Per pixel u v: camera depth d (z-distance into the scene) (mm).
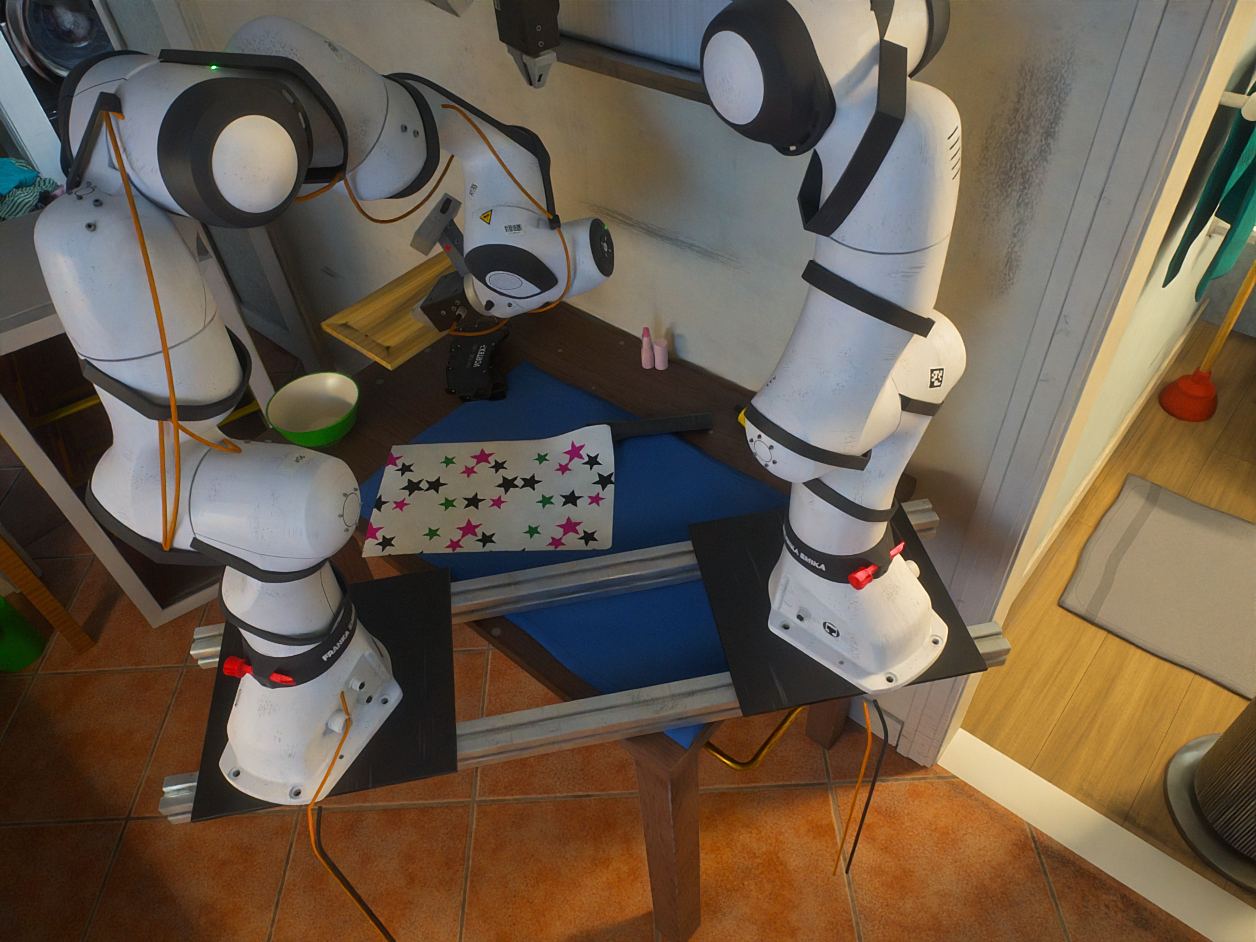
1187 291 2115
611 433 1384
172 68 642
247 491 781
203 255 1704
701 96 1122
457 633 2084
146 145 621
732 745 1842
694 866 1379
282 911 1670
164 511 774
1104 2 824
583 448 1379
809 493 951
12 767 1918
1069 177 937
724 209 1289
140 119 621
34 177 3625
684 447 1386
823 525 961
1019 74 911
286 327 2818
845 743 1828
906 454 914
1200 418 2389
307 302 2548
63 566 2315
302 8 1713
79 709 2009
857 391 794
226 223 644
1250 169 1430
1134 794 1714
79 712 2004
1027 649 1951
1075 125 903
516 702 1946
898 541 1171
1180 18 780
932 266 732
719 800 1762
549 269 1013
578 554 1250
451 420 1467
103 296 645
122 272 642
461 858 1717
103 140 646
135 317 660
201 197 619
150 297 660
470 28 1426
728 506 1294
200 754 1910
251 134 619
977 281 1082
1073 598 2023
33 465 1741
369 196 817
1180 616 1975
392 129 774
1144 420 2418
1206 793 1623
